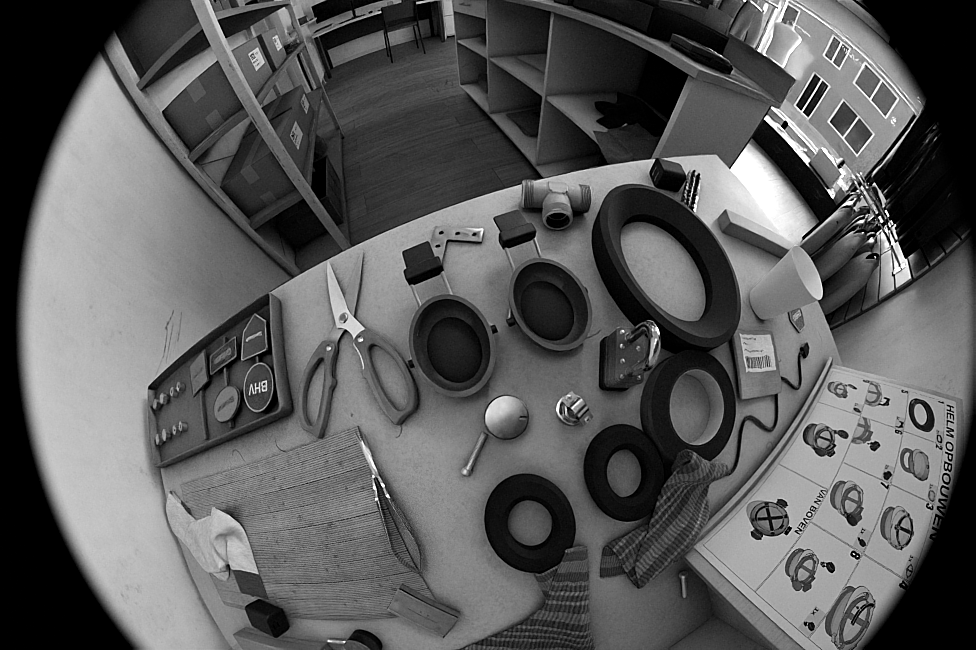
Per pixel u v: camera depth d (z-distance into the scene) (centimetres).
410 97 184.8
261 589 15.5
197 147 37.0
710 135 56.3
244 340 26.0
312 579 17.8
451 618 16.7
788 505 14.5
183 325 39.8
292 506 20.8
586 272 30.2
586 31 64.9
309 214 123.4
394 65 226.2
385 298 29.2
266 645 9.8
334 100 199.4
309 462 22.7
